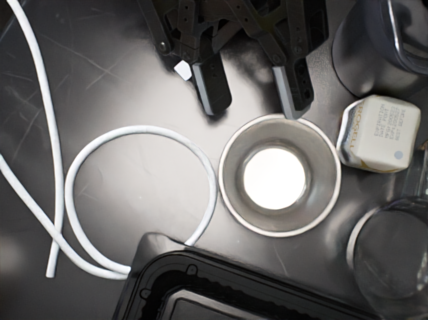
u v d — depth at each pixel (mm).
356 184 907
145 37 910
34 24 909
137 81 909
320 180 868
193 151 902
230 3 774
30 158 906
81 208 905
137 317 861
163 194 906
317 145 846
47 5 910
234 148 838
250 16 769
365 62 778
